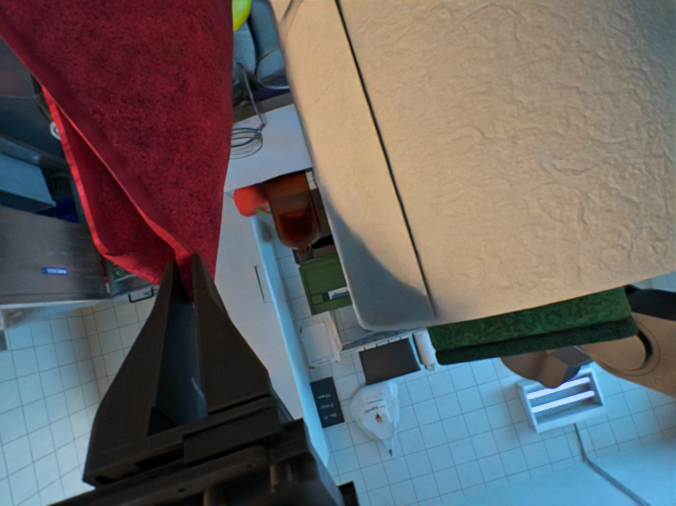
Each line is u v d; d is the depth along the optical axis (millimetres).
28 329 2249
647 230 120
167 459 125
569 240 124
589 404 2484
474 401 2604
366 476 2572
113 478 119
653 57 127
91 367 2657
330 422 2602
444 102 138
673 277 2450
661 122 124
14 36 162
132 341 2699
